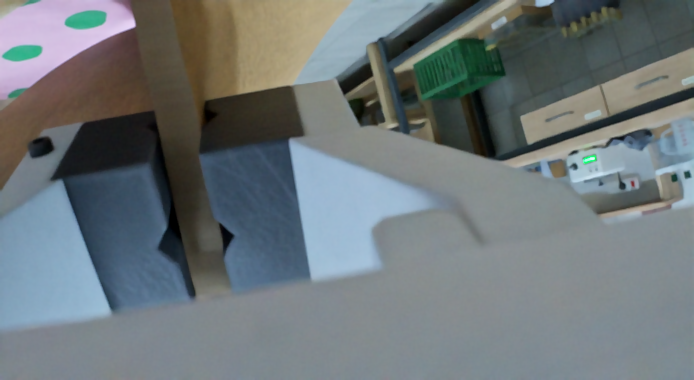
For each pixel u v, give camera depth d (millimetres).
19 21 243
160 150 56
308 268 59
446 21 3132
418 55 2948
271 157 53
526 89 3158
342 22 2784
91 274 54
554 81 2982
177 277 57
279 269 59
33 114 164
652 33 2437
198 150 57
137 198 52
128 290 57
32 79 313
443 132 3824
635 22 2500
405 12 2848
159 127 56
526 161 2392
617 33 2597
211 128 56
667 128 2045
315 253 56
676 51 2354
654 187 2544
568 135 2215
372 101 3898
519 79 3186
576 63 2838
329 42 3030
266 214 55
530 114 2355
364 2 2595
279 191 54
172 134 56
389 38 3205
